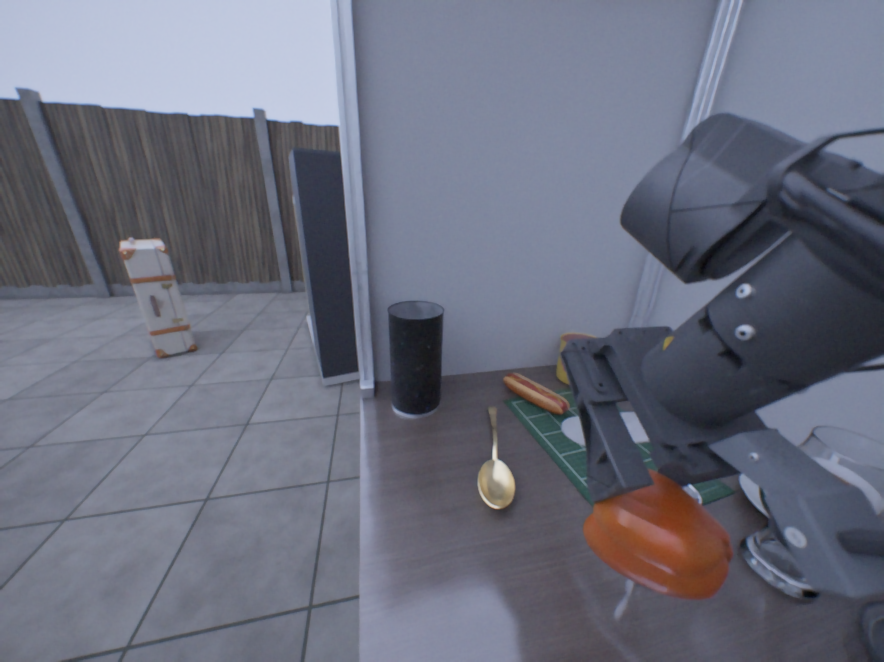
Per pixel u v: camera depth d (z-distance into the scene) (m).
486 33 0.510
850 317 0.115
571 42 0.543
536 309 0.732
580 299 0.750
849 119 0.448
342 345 1.924
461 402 0.646
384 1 0.466
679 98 0.623
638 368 0.207
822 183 0.118
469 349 0.731
